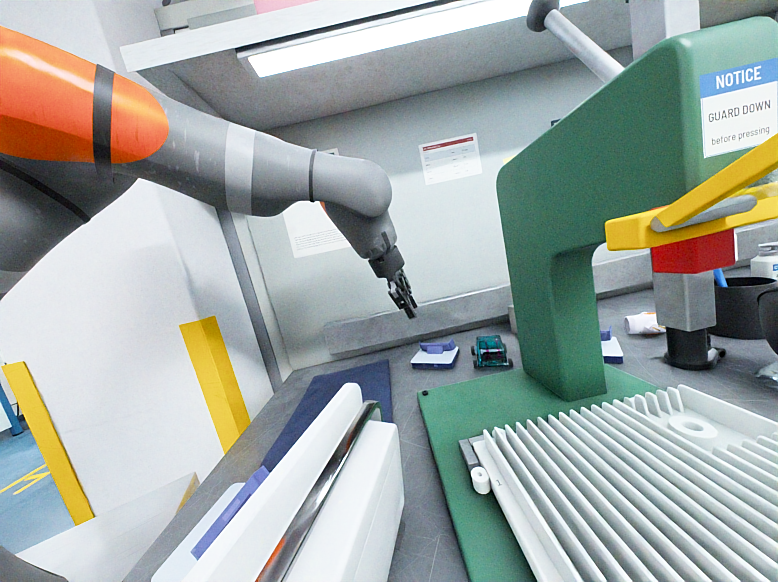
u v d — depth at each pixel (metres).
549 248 0.297
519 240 0.355
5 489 1.955
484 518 0.219
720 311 0.442
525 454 0.217
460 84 0.693
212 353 0.595
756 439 0.186
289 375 0.753
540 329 0.355
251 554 0.133
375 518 0.188
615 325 0.587
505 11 0.465
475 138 0.715
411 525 0.254
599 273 0.736
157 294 0.574
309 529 0.137
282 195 0.374
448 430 0.335
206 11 0.676
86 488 0.632
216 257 0.698
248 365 0.727
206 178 0.330
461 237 0.751
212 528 0.257
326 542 0.151
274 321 0.796
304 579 0.134
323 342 0.781
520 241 0.353
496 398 0.378
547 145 0.264
